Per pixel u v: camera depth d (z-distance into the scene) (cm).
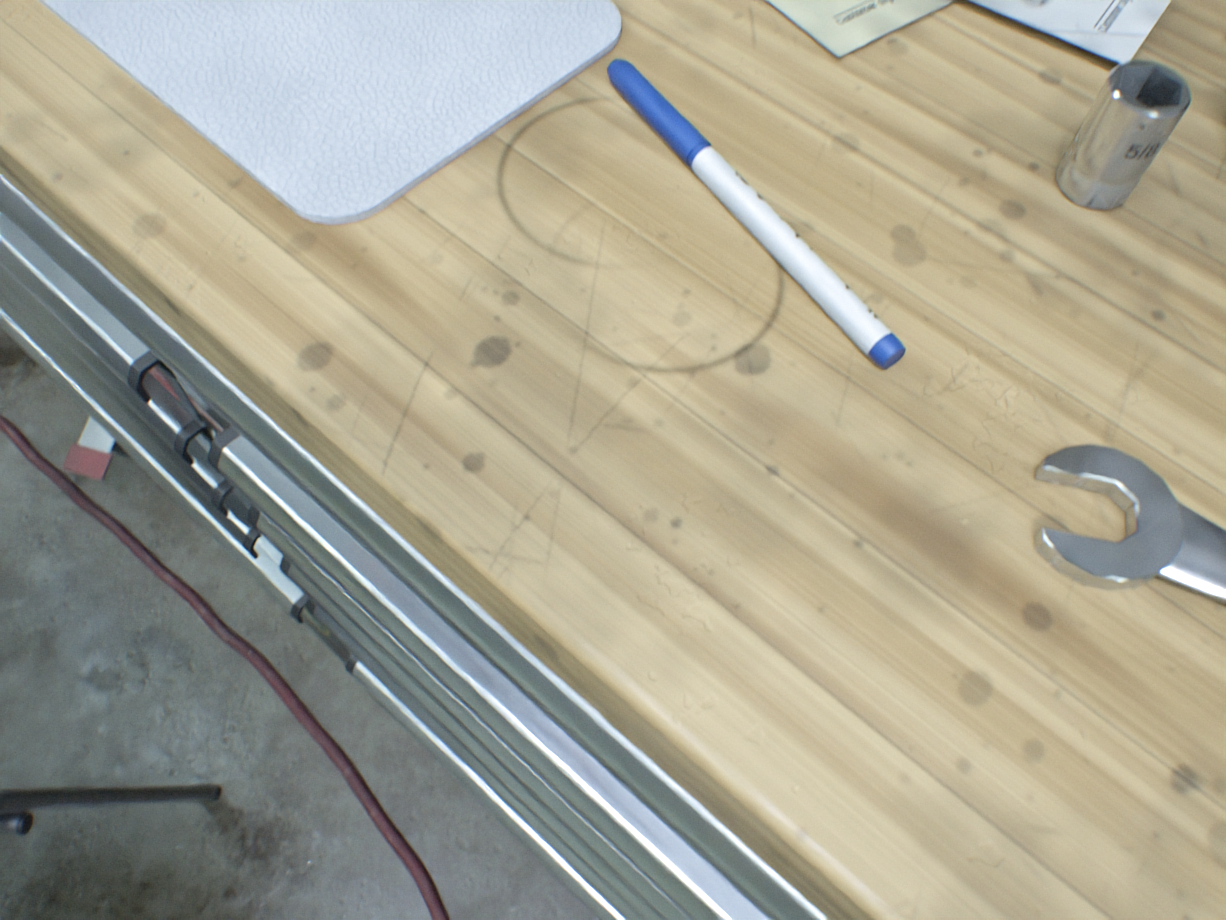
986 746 22.4
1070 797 21.9
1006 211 30.6
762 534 24.9
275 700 128.5
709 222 30.0
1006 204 30.7
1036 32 34.9
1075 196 30.6
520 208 30.0
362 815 121.8
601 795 45.9
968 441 26.4
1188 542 24.3
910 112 32.7
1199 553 24.2
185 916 115.6
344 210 29.3
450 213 29.9
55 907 115.6
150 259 28.7
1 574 135.9
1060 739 22.5
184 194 29.9
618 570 24.3
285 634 132.9
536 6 34.2
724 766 22.0
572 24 33.8
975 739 22.5
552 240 29.4
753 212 29.2
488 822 121.8
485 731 55.1
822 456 26.0
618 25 33.9
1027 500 25.6
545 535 24.7
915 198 30.7
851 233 29.9
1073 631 23.8
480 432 26.1
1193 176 31.6
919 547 24.8
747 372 27.3
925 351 27.8
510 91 32.1
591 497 25.2
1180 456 26.4
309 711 127.9
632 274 28.9
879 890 20.8
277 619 133.9
